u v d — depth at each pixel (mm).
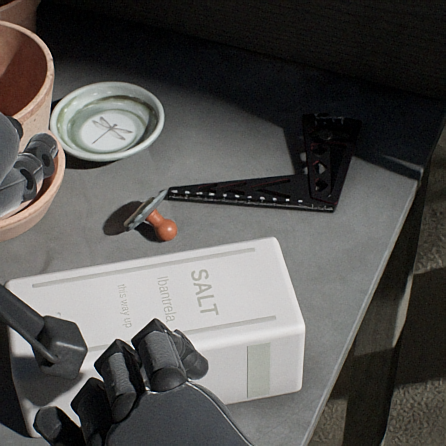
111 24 1066
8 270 858
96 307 733
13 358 708
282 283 744
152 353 548
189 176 924
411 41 950
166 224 862
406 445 1531
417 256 1260
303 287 842
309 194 896
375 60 980
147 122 950
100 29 1061
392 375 1269
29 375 699
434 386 1413
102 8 1069
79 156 908
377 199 902
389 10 937
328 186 900
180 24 1043
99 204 904
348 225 883
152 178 923
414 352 1381
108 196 910
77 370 486
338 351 801
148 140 917
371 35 963
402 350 1388
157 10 1042
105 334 718
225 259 759
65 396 720
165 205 902
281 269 753
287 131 959
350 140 926
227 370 735
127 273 753
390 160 932
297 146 946
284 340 724
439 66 956
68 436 568
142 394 532
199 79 1008
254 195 895
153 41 1047
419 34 942
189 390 522
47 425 571
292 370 750
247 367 737
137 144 933
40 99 795
